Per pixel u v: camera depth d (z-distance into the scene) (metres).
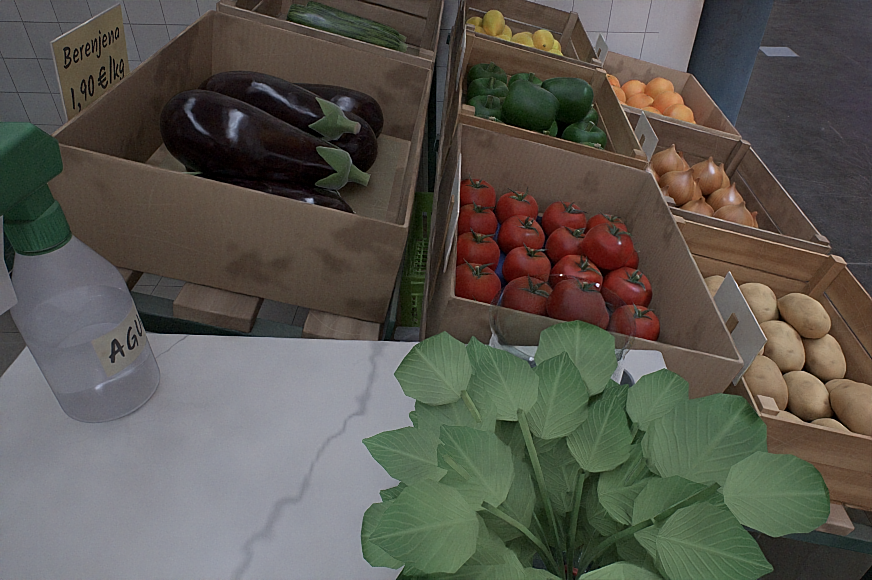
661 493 0.175
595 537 0.217
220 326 0.566
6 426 0.462
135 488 0.421
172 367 0.510
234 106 0.573
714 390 0.627
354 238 0.533
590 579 0.161
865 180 2.684
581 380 0.193
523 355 0.523
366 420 0.467
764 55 3.999
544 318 0.581
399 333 1.513
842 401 0.784
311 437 0.455
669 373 0.204
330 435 0.456
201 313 0.557
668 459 0.179
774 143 2.973
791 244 1.016
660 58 1.702
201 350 0.526
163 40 1.730
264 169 0.581
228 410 0.475
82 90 0.546
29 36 1.741
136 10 1.684
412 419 0.198
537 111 0.976
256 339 0.537
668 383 0.203
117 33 0.589
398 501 0.161
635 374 0.506
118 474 0.430
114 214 0.529
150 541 0.391
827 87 3.554
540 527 0.226
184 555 0.384
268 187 0.578
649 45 1.678
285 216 0.522
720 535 0.149
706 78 1.706
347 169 0.602
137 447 0.447
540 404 0.196
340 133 0.655
